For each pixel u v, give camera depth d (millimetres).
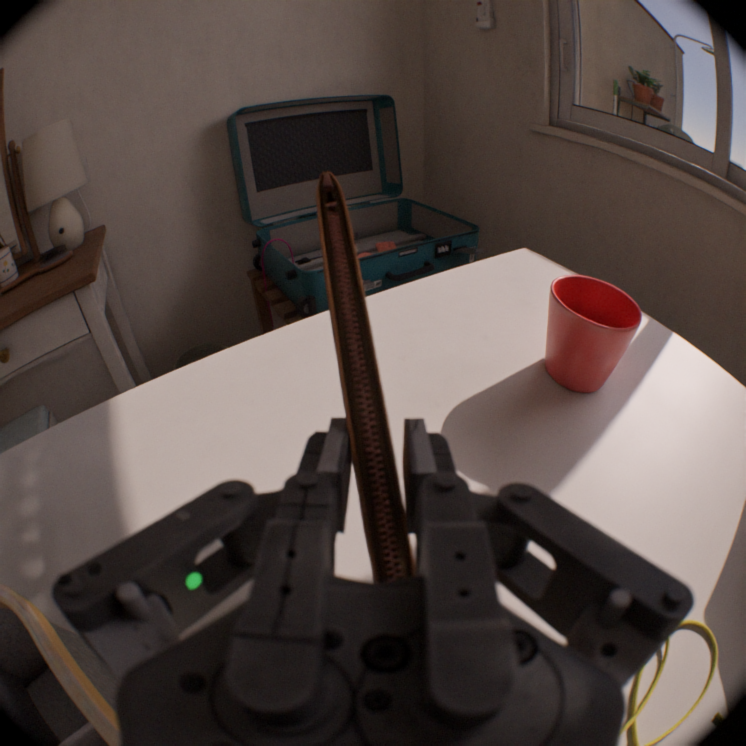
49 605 199
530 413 365
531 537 77
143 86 743
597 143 753
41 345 635
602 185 834
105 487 303
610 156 766
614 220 852
